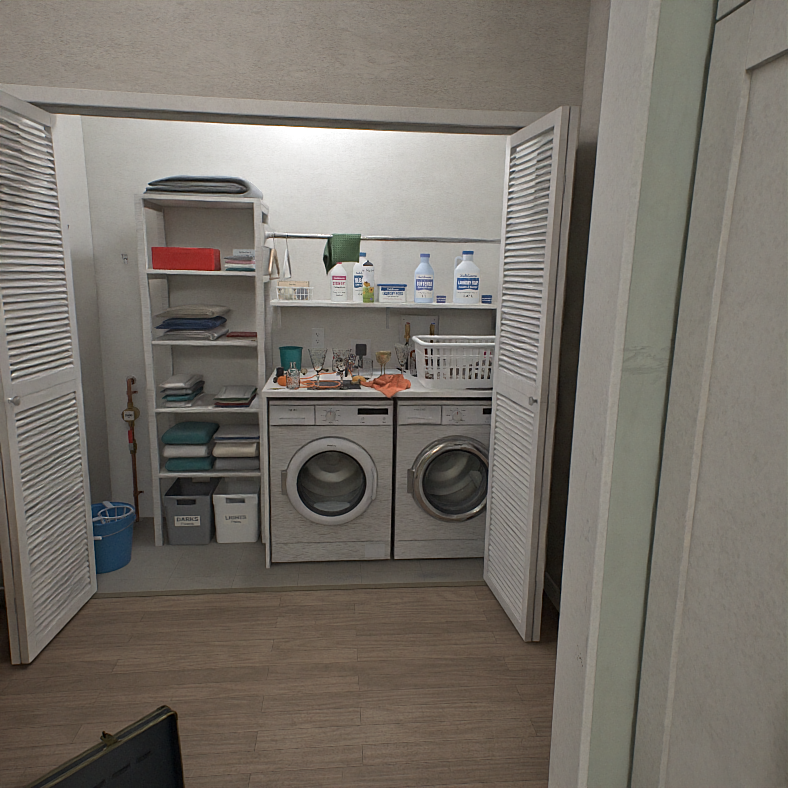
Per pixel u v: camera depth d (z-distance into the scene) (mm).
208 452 3283
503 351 2680
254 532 3359
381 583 2949
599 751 856
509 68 2478
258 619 2640
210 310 3143
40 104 2379
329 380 3126
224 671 2304
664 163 707
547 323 2239
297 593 2853
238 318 3504
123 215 3345
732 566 639
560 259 2199
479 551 3205
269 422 2975
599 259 784
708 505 678
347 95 2444
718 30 656
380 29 2409
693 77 691
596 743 853
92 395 3352
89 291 3316
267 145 3339
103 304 3426
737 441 630
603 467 773
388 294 3333
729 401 642
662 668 760
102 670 2307
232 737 1989
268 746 1954
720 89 650
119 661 2358
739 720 633
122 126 3260
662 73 687
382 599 2814
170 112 2422
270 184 3379
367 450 3041
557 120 2128
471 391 2958
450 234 3517
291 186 3390
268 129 3324
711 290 660
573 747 875
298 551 3115
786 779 571
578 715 856
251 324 3517
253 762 1893
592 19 2440
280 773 1854
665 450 748
